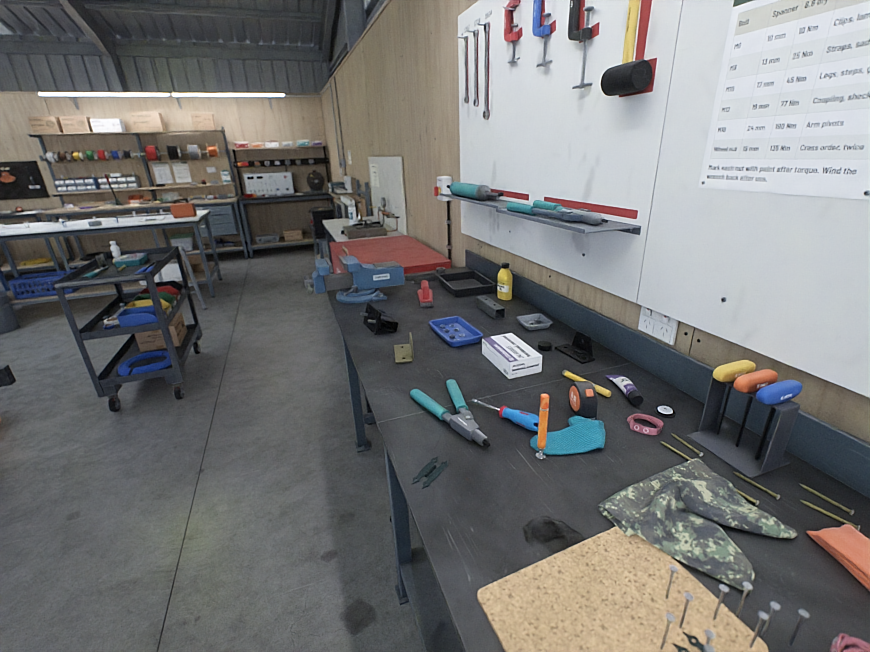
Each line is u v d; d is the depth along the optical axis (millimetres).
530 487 769
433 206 2605
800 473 777
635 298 1116
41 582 1638
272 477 2129
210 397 2865
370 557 1688
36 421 2671
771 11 718
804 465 795
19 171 5931
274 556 1708
